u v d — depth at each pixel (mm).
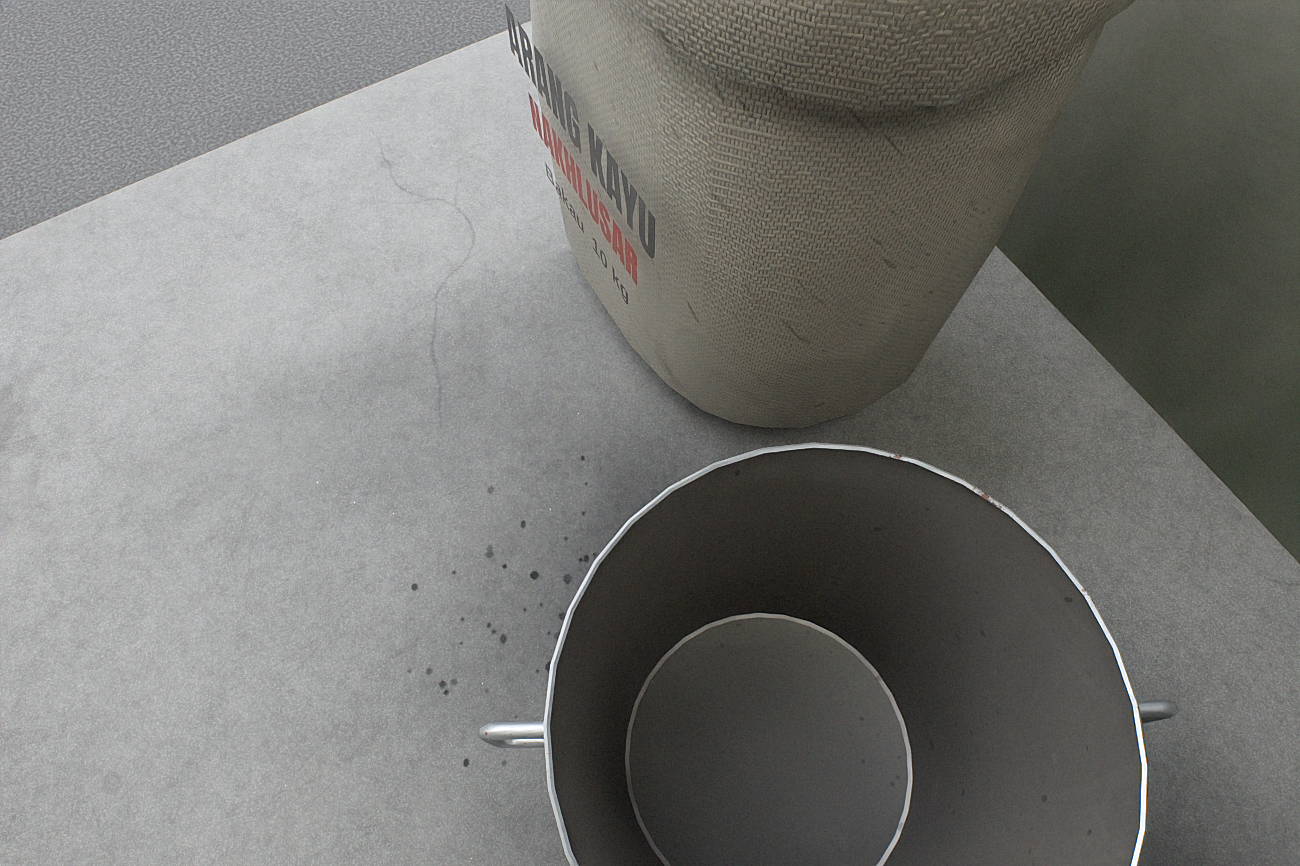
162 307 777
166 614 652
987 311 782
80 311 774
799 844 583
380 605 657
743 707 623
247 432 721
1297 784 603
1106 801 380
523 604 658
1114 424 732
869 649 623
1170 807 597
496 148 865
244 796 595
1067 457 718
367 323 770
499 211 829
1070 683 419
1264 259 579
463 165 854
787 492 470
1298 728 621
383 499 695
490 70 915
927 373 753
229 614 652
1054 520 692
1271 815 594
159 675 631
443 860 579
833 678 633
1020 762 462
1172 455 719
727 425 728
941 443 722
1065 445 723
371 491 698
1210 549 682
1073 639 411
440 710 623
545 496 698
